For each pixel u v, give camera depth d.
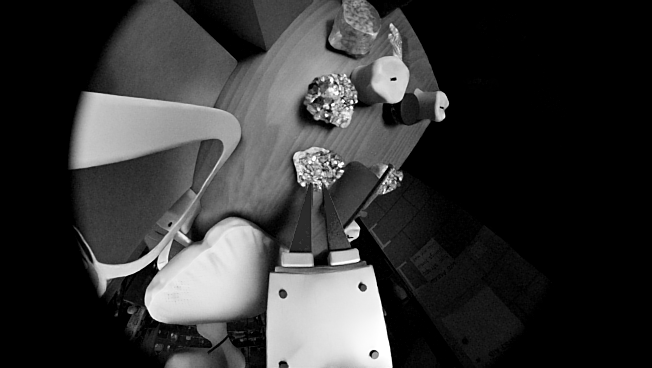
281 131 0.181
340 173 0.182
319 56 0.141
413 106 0.179
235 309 0.102
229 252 0.128
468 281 0.303
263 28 0.069
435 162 1.851
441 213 0.655
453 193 2.253
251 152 0.179
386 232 0.943
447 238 0.545
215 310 0.076
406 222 0.848
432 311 0.348
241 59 0.109
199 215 0.187
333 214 0.124
